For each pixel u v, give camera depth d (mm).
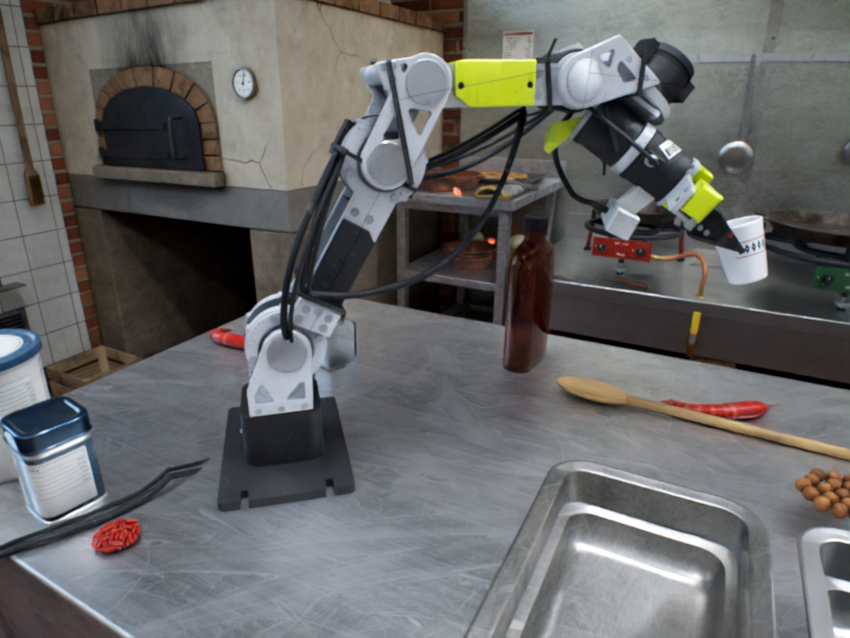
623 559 454
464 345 867
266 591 427
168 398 709
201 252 3019
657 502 445
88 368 2648
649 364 803
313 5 1874
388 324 949
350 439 624
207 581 435
